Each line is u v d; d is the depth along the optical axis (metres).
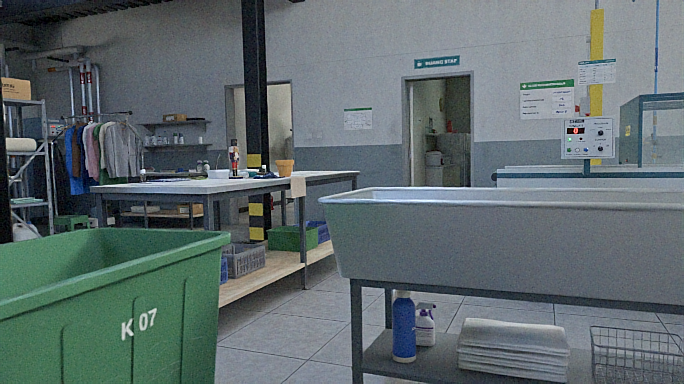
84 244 1.784
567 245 1.537
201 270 1.520
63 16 8.497
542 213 1.542
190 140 7.868
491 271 1.650
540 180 3.536
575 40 5.641
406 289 1.806
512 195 2.151
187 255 1.399
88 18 8.515
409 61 6.403
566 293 1.574
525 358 1.772
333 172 4.616
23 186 5.147
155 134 8.137
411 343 1.929
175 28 7.814
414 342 1.941
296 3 6.964
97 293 1.128
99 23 8.426
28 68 9.018
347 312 3.256
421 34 6.316
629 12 5.416
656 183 3.261
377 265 1.808
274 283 4.049
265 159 6.039
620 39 5.468
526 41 5.842
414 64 6.376
